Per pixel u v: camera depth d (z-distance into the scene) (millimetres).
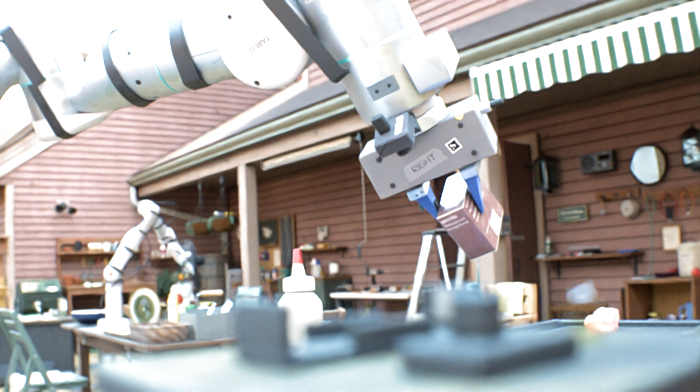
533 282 5736
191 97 10308
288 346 133
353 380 120
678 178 4778
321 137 5915
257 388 115
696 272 4243
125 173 9544
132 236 3757
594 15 3568
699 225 4623
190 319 2921
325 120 5810
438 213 736
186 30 799
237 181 9835
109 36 853
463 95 4574
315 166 8586
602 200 5259
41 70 857
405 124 623
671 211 4744
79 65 896
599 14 3543
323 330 161
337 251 8068
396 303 7350
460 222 725
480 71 4197
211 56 799
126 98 859
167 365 146
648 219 4973
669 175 4832
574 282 5528
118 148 9523
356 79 665
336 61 654
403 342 151
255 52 677
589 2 3689
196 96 10366
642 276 5011
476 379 106
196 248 10111
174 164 8169
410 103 660
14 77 862
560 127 5675
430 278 6929
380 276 7574
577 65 3621
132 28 849
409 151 639
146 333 2764
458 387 107
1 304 8303
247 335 144
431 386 109
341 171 8176
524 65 3918
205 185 10108
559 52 3710
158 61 819
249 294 5457
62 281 8769
